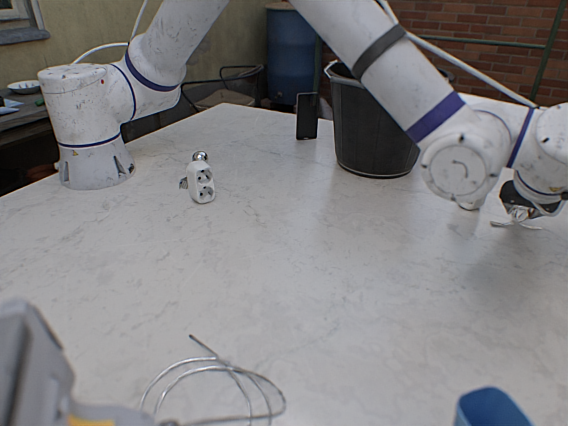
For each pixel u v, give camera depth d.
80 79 0.870
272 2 3.989
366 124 0.951
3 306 0.282
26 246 0.776
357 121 0.960
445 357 0.553
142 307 0.635
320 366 0.540
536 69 3.256
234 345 0.570
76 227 0.837
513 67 3.335
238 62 3.767
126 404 0.489
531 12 3.096
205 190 0.928
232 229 0.834
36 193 0.968
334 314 0.624
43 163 2.340
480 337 0.584
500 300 0.651
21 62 2.075
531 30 3.150
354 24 0.515
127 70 0.978
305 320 0.613
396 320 0.613
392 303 0.646
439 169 0.509
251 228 0.837
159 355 0.554
